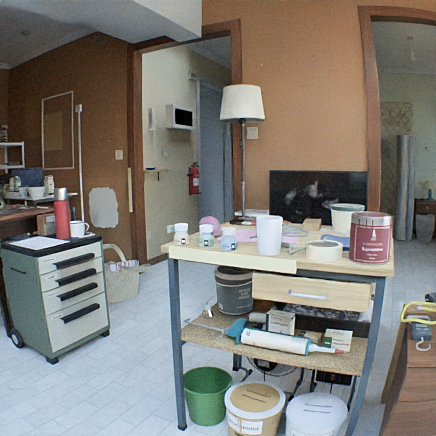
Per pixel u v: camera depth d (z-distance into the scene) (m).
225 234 1.004
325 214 2.130
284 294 0.918
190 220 4.098
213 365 1.674
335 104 2.203
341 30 2.097
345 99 2.166
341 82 2.161
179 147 3.816
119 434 1.134
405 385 0.778
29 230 1.970
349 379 1.265
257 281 0.951
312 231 1.263
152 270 3.308
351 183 2.030
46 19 2.737
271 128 2.439
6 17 2.448
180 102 3.780
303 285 0.890
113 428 1.168
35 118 3.703
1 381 1.359
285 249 1.010
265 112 2.444
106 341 1.908
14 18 2.527
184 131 3.886
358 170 2.190
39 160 3.734
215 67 4.453
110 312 2.324
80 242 1.767
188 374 1.307
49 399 1.303
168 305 2.464
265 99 2.431
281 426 1.182
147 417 1.257
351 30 2.064
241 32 2.441
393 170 4.425
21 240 1.734
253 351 1.028
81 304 1.778
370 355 0.825
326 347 1.010
